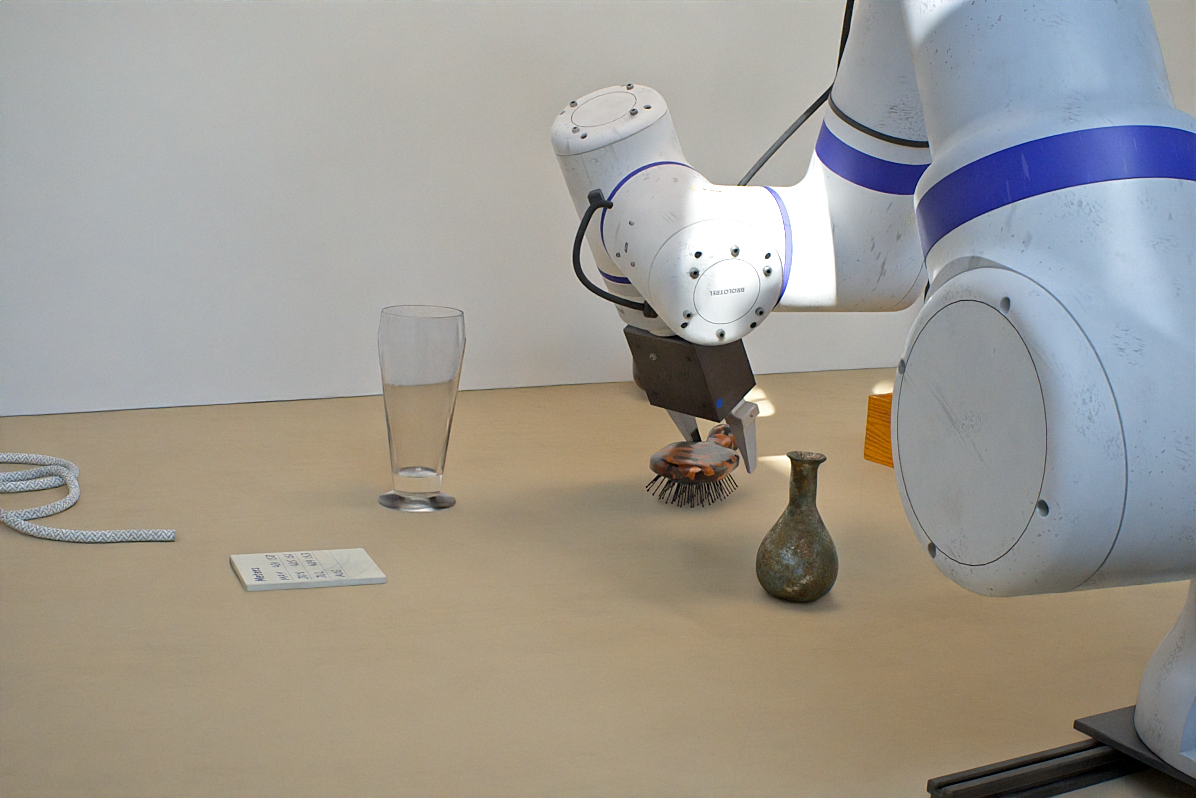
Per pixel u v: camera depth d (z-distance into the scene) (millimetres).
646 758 913
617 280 1371
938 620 1178
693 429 1540
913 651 1110
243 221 1759
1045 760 885
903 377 809
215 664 1017
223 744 897
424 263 1877
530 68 1891
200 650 1040
